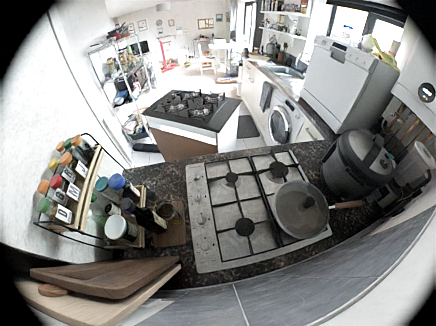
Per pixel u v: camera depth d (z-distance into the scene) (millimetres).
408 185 406
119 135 1734
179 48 4846
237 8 2902
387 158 440
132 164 881
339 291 116
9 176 133
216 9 3775
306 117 1108
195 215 598
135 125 1843
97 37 1001
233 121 1259
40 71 191
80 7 549
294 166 713
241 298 233
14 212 134
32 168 209
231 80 3270
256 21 2031
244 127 2298
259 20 2012
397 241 146
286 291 202
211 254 509
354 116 783
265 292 236
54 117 289
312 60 900
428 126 343
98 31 981
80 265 272
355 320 58
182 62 4436
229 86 3206
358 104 696
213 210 612
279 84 1353
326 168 644
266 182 689
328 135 908
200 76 3630
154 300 271
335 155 576
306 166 751
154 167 747
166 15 3598
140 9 3067
